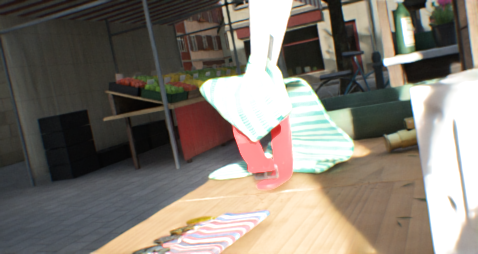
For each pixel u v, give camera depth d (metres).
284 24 0.345
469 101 0.123
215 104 0.364
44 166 7.087
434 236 0.144
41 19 6.269
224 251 0.259
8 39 6.796
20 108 6.827
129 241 0.312
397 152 0.424
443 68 2.565
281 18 0.340
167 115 5.795
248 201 0.355
